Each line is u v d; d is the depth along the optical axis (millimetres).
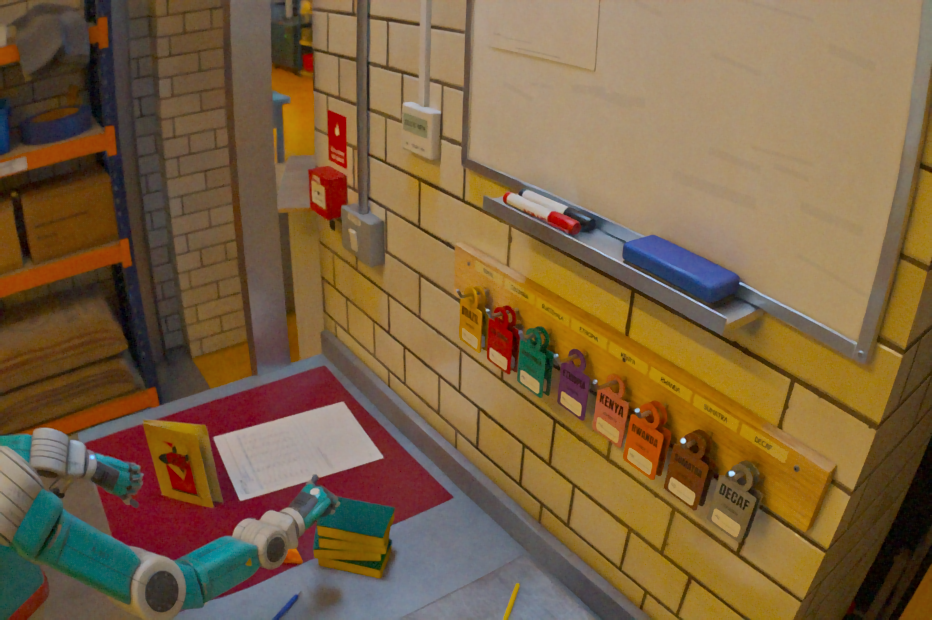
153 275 3048
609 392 935
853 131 591
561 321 1006
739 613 881
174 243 3054
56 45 1972
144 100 2831
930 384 774
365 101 1309
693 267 748
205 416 1507
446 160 1167
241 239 1503
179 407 1532
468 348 1261
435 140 1155
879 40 537
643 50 769
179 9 2617
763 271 723
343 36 1339
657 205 821
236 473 1355
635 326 922
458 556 1209
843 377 683
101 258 2505
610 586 1079
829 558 777
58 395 2605
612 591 1069
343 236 1475
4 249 2290
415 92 1187
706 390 830
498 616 959
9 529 572
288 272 3639
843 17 559
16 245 2319
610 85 826
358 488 1346
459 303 1247
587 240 876
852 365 671
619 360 931
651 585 1020
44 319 2593
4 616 673
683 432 868
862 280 626
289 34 9476
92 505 2411
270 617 1063
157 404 2898
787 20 610
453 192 1175
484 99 1025
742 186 717
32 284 2355
